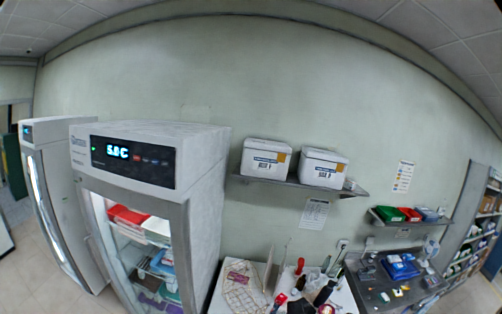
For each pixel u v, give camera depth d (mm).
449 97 854
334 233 1261
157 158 468
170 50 1052
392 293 822
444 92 857
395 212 1076
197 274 722
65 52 1074
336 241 1277
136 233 573
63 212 844
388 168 1095
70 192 933
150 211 521
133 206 527
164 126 696
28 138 563
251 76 1058
